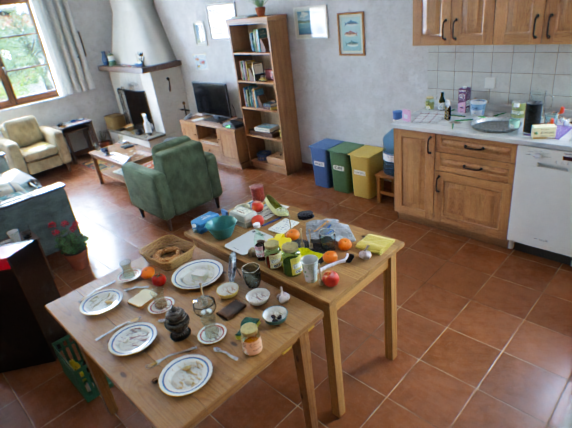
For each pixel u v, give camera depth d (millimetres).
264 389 2428
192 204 4313
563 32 2740
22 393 2601
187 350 1700
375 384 2375
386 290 2312
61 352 2884
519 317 2705
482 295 2925
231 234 2444
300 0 4448
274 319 1783
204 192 4381
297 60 4789
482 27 3056
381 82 4168
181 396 1510
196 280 2123
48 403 2510
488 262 3245
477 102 3417
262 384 2461
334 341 2001
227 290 2017
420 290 3043
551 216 2959
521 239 3170
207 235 2491
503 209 3201
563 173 2802
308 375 1956
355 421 2187
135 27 6135
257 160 5561
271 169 5412
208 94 5759
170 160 4024
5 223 3678
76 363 2668
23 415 2453
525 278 3033
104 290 2111
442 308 2855
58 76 6403
